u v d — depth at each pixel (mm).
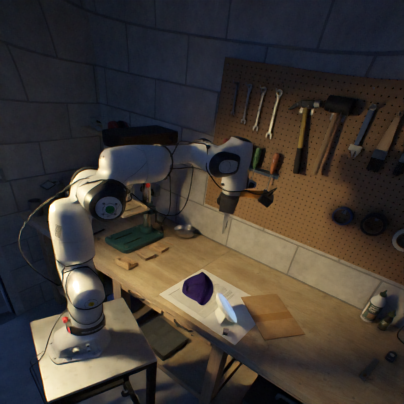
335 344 1357
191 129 1706
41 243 2118
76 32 1760
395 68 1093
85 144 2098
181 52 1531
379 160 1198
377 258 1399
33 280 2291
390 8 1063
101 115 2085
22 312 2344
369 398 1145
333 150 1301
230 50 1386
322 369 1230
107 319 1269
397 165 1171
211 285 1582
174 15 1474
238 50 1365
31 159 1857
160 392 1966
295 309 1520
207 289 1531
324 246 1526
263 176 1549
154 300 1449
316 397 1118
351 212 1356
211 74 1490
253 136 1484
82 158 2132
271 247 1747
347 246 1457
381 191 1263
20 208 1949
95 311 1017
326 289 1661
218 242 1978
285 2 1202
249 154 975
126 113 1940
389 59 1093
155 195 2065
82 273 924
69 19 1722
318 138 1314
